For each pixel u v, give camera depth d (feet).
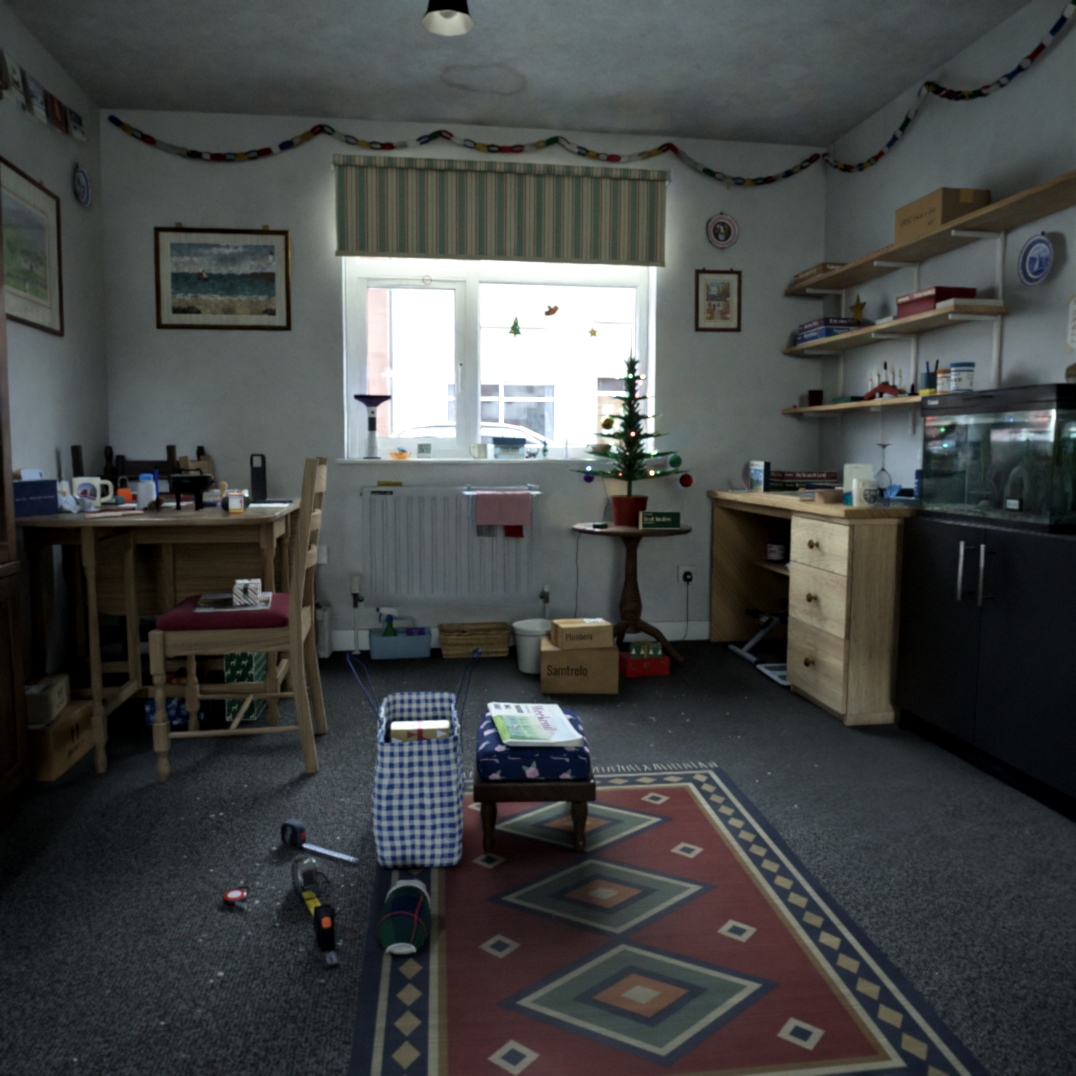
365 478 12.966
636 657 11.712
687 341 13.493
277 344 12.599
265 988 4.833
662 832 6.849
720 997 4.748
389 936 5.145
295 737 9.134
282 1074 4.150
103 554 8.116
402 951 5.144
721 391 13.649
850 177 12.814
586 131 12.950
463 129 12.697
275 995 4.771
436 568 12.902
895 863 6.337
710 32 9.789
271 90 11.415
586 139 12.973
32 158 9.775
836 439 13.394
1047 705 7.114
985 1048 4.318
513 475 13.289
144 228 12.179
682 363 13.514
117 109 11.975
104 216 12.084
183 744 8.879
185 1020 4.540
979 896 5.842
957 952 5.180
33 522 7.463
